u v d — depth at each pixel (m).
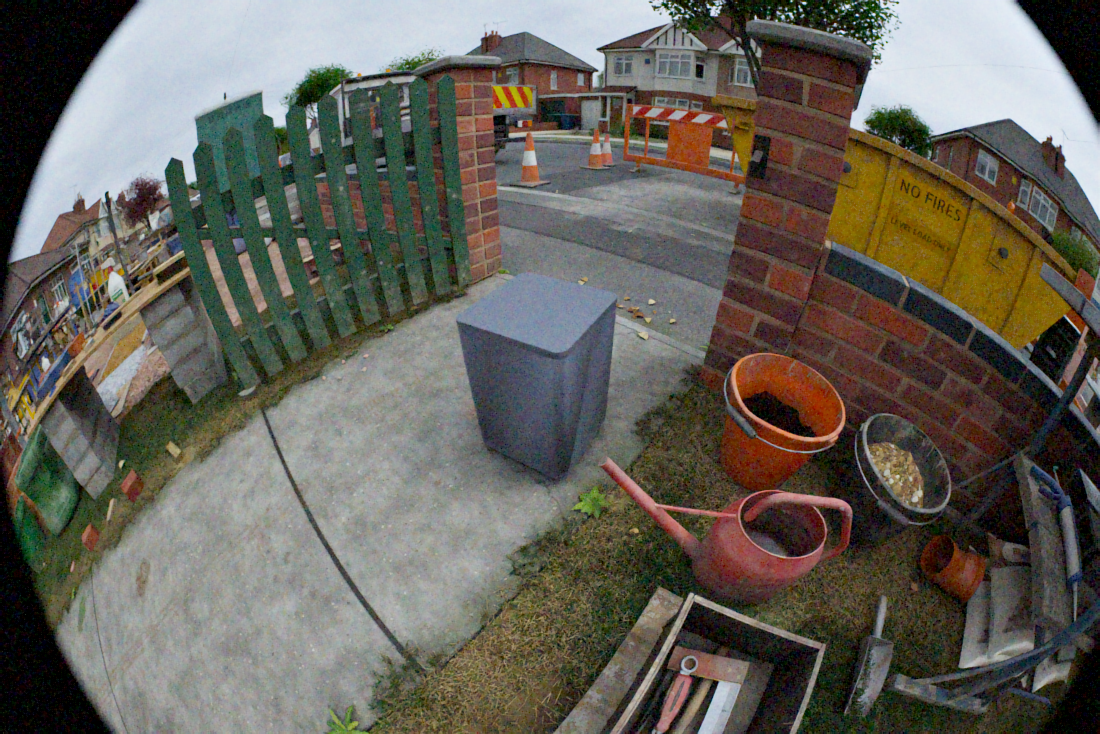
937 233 1.370
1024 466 0.353
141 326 1.534
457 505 0.770
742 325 0.895
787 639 0.396
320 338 1.100
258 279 0.826
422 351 1.206
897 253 1.653
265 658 0.407
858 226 1.764
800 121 0.527
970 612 0.397
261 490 0.726
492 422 0.791
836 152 0.518
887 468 0.580
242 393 0.979
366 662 0.474
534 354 0.595
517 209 2.656
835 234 1.907
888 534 0.558
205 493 0.671
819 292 0.757
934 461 0.568
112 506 0.456
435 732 0.396
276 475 0.771
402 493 0.782
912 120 17.226
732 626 0.452
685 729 0.387
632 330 1.322
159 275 0.684
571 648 0.548
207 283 0.684
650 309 1.447
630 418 0.990
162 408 0.897
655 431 0.955
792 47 0.429
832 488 0.794
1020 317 1.063
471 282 1.602
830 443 0.615
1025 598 0.241
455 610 0.588
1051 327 0.943
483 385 0.722
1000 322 1.221
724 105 1.874
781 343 0.844
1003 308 1.166
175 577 0.443
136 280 2.134
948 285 1.443
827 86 0.440
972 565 0.425
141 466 0.648
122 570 0.340
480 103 1.147
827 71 0.416
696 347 1.254
